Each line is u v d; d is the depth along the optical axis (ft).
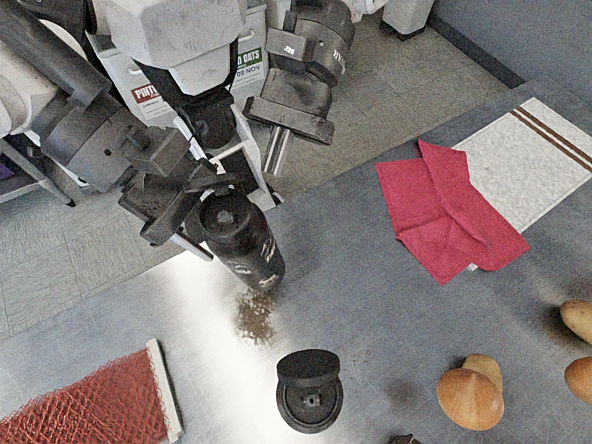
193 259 2.097
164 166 0.952
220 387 1.749
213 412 1.693
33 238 5.345
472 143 2.582
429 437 1.653
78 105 0.974
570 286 2.044
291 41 1.053
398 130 6.595
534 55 6.517
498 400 1.251
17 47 0.874
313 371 0.978
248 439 1.639
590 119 2.744
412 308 1.965
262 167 1.383
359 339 1.876
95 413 1.684
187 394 1.731
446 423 1.683
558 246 2.175
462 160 2.468
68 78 0.924
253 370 1.791
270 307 1.957
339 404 1.149
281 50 1.073
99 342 1.849
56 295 4.901
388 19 7.968
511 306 1.979
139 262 5.170
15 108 0.911
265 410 1.700
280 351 1.839
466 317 1.943
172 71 2.186
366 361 1.820
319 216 2.262
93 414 1.649
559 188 2.384
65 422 1.649
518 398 1.742
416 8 7.326
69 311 1.930
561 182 2.410
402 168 2.464
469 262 2.093
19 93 0.913
